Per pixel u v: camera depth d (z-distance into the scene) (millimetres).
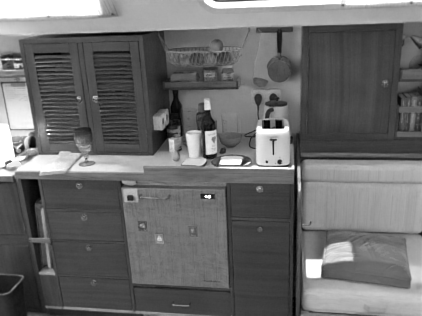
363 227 2485
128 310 2570
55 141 2542
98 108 2437
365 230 2495
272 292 2390
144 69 2331
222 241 2318
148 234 2368
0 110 2989
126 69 2345
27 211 2454
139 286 2515
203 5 2191
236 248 2336
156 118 2461
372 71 2303
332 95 2371
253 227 2282
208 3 2188
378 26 2230
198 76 2666
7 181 2430
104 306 2581
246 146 2560
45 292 2609
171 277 2434
